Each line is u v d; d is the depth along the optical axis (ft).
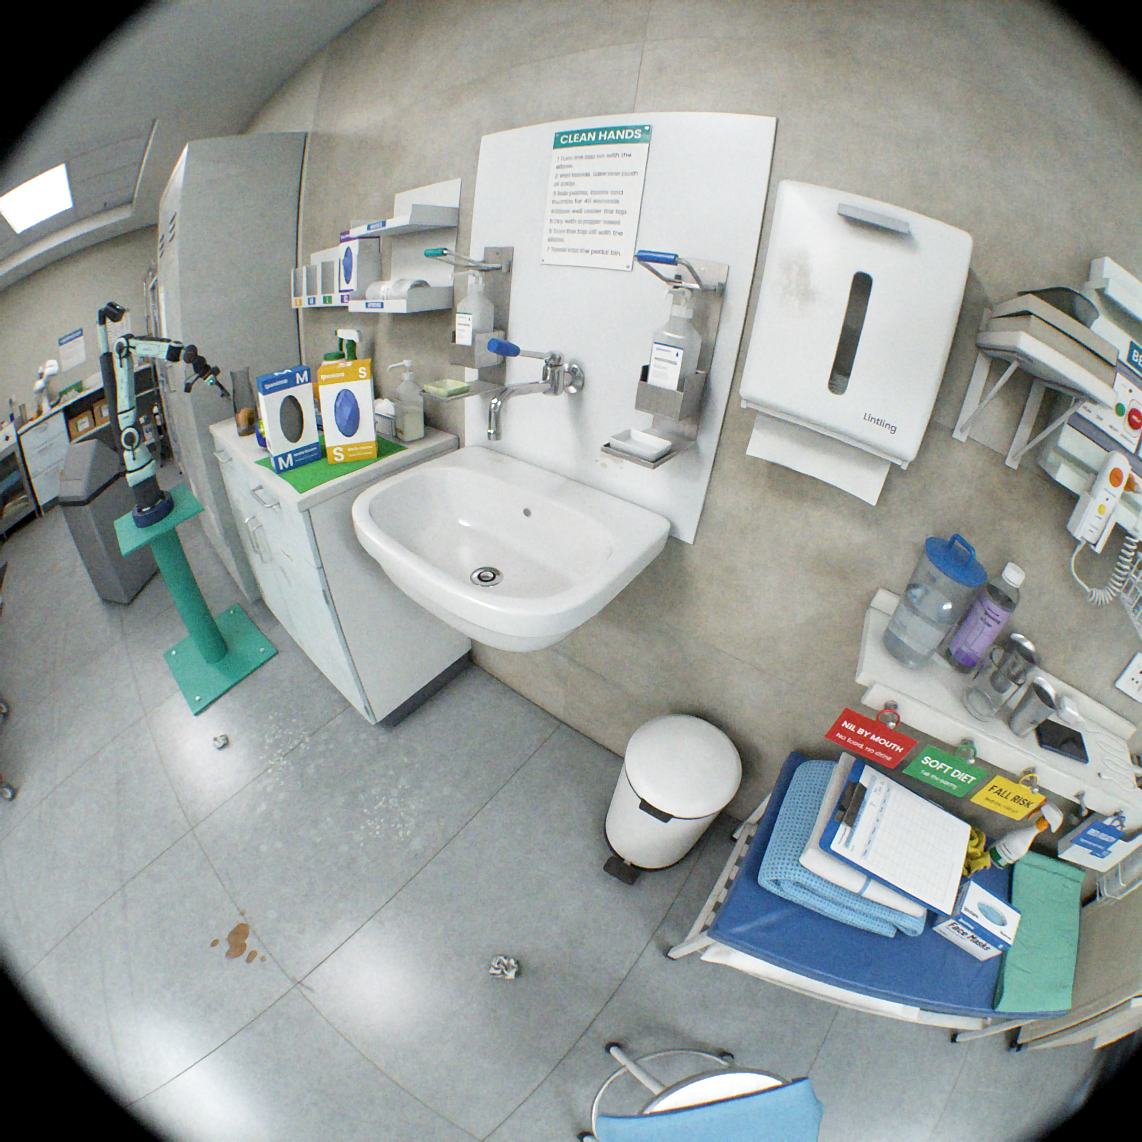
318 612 3.394
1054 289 0.810
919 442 1.588
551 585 2.907
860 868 1.830
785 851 2.178
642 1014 2.371
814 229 1.401
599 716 4.364
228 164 2.375
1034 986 1.014
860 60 0.946
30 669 2.837
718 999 2.473
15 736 1.910
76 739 2.644
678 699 3.640
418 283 2.868
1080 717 1.554
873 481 1.917
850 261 1.392
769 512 2.527
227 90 2.027
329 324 4.092
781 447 2.112
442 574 2.161
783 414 1.921
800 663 2.842
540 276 2.569
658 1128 0.904
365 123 2.537
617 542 2.579
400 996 2.200
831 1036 2.012
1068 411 1.023
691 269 1.672
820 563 2.477
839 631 2.582
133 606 4.716
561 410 2.979
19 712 2.211
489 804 3.872
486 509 3.217
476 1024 2.147
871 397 1.620
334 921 2.579
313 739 4.017
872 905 1.812
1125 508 1.043
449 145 2.349
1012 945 1.404
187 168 1.959
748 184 1.683
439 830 3.557
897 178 1.279
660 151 1.789
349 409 2.834
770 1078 1.123
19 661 2.767
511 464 3.282
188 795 2.967
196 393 3.635
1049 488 1.499
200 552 6.108
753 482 2.502
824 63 1.062
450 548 3.109
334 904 2.708
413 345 3.503
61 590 4.335
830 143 1.352
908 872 1.760
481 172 2.352
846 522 2.284
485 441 3.506
